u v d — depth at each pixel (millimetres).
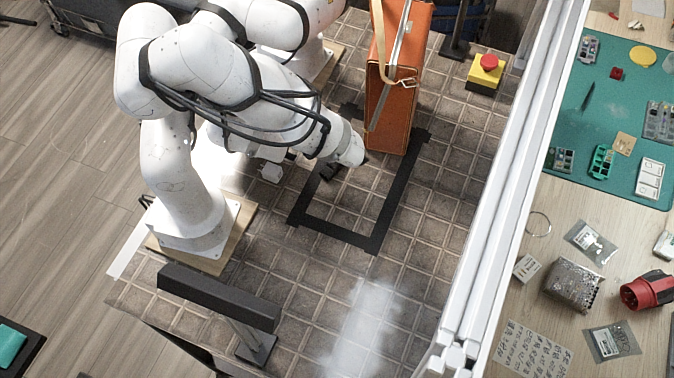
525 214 418
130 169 2176
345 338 990
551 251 1204
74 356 1834
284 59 1200
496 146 1180
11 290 1947
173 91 650
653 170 1290
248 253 1071
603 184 1278
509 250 404
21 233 2051
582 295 1133
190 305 1024
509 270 397
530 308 1145
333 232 1089
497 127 1203
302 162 1168
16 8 2607
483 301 386
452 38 1273
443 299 1022
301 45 912
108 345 1849
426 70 1282
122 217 2076
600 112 1375
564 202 1261
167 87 661
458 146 1181
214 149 1187
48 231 2053
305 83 845
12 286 1953
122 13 2176
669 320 1129
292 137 802
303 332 997
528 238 1220
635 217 1240
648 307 1125
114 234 2043
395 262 1058
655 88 1408
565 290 1126
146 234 1094
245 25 889
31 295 1937
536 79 479
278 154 1081
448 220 1098
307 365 969
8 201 2116
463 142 1186
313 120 775
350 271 1051
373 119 1070
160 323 1009
